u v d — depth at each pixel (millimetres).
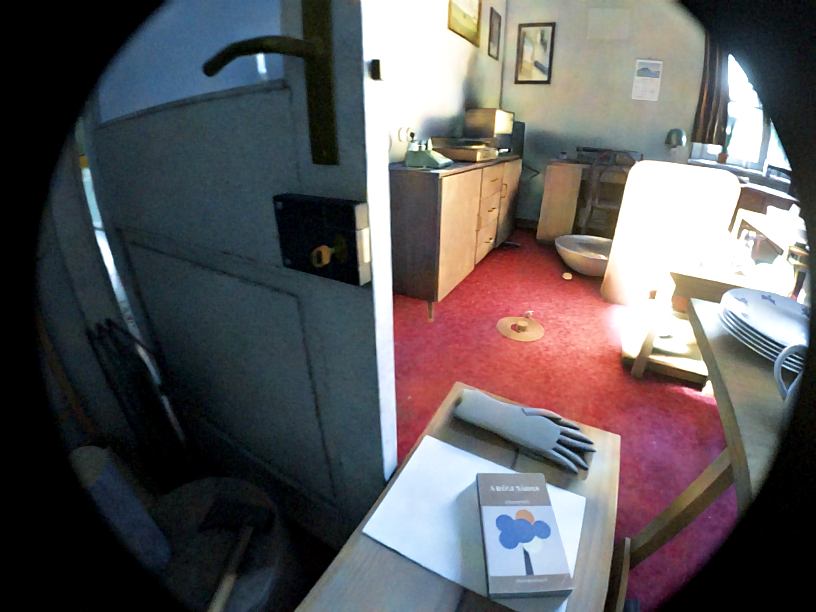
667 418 1246
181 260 623
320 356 509
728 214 1550
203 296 628
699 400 1326
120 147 584
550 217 3040
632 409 1300
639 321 1649
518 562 418
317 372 546
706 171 1508
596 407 1317
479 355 1629
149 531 428
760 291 423
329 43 301
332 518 741
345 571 424
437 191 1543
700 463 1045
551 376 1493
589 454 600
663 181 1636
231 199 465
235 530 522
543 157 3429
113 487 374
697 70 2483
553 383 1451
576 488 539
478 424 642
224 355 680
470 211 1920
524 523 468
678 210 1670
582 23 2777
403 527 483
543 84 3154
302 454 683
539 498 503
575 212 2933
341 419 545
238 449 863
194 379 833
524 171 3574
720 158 2621
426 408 1315
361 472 584
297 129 362
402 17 1703
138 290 815
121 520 375
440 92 2263
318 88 326
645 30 2557
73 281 746
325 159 356
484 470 574
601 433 644
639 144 2966
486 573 413
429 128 2242
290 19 312
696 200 1600
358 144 334
